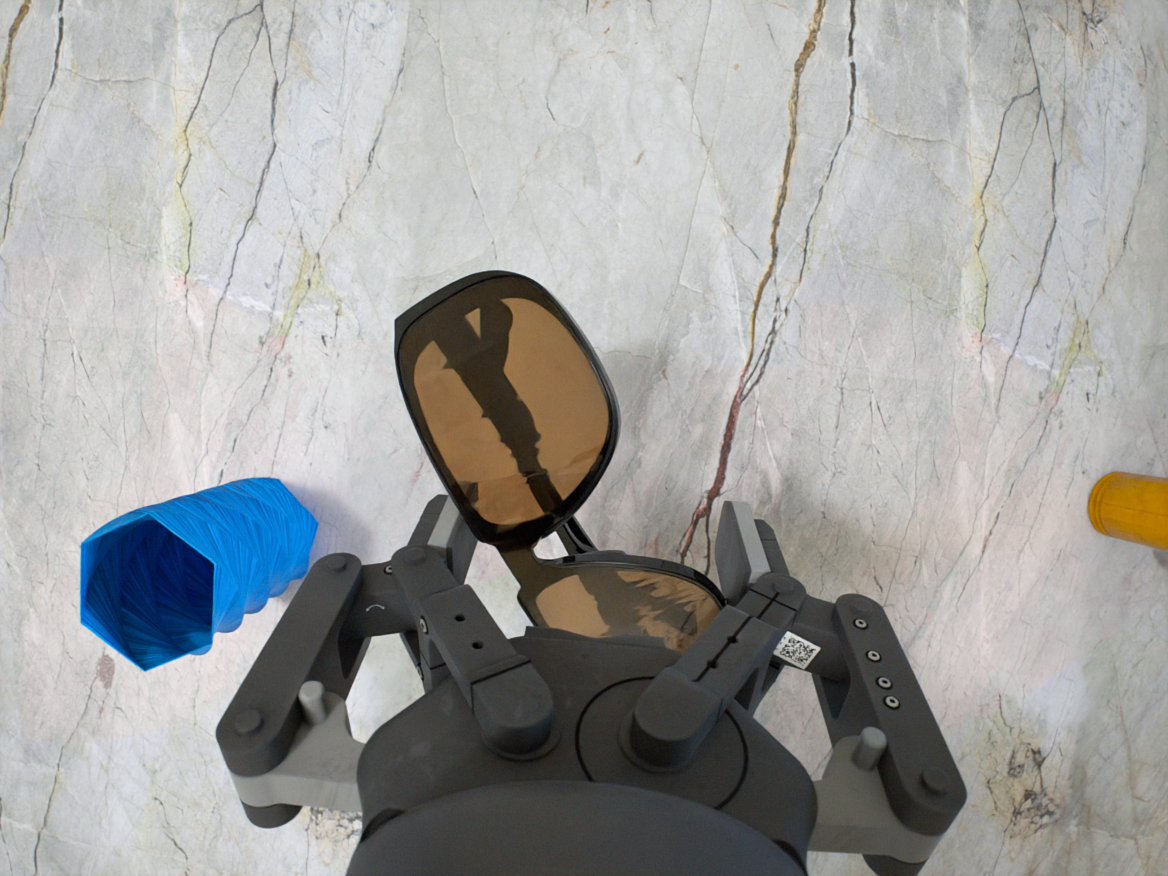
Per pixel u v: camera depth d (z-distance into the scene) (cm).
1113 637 40.9
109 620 26.3
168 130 35.0
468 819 7.6
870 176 37.4
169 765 38.2
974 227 38.0
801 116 36.9
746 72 36.5
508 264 36.7
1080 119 37.7
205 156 35.3
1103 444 39.7
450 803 8.0
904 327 38.3
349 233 36.1
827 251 37.6
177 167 35.2
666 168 36.7
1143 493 35.8
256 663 12.4
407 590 14.7
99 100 34.6
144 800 38.3
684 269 37.3
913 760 11.1
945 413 38.9
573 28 35.8
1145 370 39.4
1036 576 40.2
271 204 35.7
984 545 39.7
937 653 40.2
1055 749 41.4
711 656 12.7
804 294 37.8
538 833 7.3
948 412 38.9
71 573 36.9
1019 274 38.4
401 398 37.1
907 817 10.6
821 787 11.4
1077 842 42.3
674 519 38.5
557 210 36.6
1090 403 39.4
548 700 11.2
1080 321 38.9
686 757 11.0
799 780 10.9
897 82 37.0
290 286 36.2
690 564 38.8
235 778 11.0
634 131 36.5
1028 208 38.1
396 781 10.5
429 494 37.6
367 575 15.8
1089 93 37.6
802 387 38.2
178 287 35.8
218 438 36.7
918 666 40.2
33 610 36.9
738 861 7.4
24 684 37.3
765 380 38.1
